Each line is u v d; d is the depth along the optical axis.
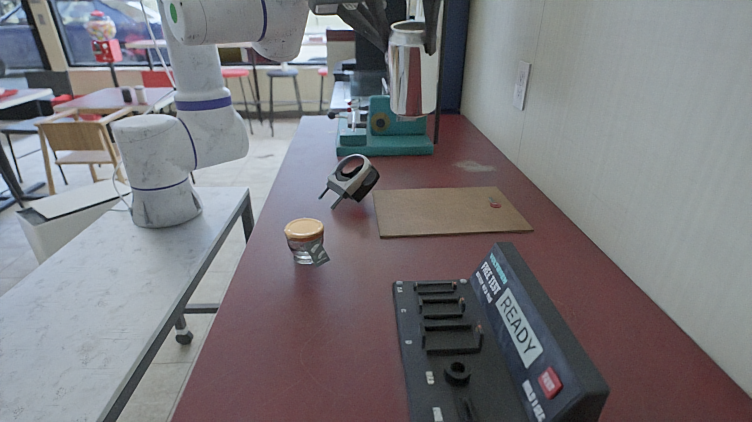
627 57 0.643
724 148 0.477
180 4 0.625
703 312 0.512
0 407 0.638
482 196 0.909
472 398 0.422
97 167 3.615
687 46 0.527
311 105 5.097
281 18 0.728
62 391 0.666
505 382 0.440
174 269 0.974
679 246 0.549
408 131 1.231
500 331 0.491
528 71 0.999
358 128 1.311
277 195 0.923
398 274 0.654
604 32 0.700
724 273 0.481
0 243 2.461
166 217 1.148
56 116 2.243
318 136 1.336
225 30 0.676
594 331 0.539
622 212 0.665
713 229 0.495
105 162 2.248
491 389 0.432
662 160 0.575
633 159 0.636
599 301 0.594
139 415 1.431
